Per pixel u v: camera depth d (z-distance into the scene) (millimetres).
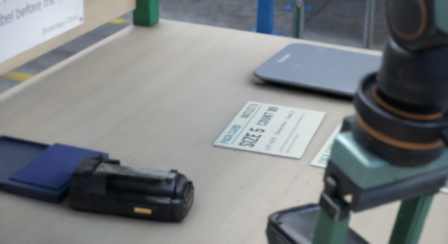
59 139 1008
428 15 489
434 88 520
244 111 1099
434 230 832
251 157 977
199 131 1042
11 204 858
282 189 906
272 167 955
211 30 1434
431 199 609
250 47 1354
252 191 900
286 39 1399
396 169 548
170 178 833
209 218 844
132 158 966
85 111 1091
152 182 840
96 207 837
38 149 976
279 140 1018
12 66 1136
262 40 1390
